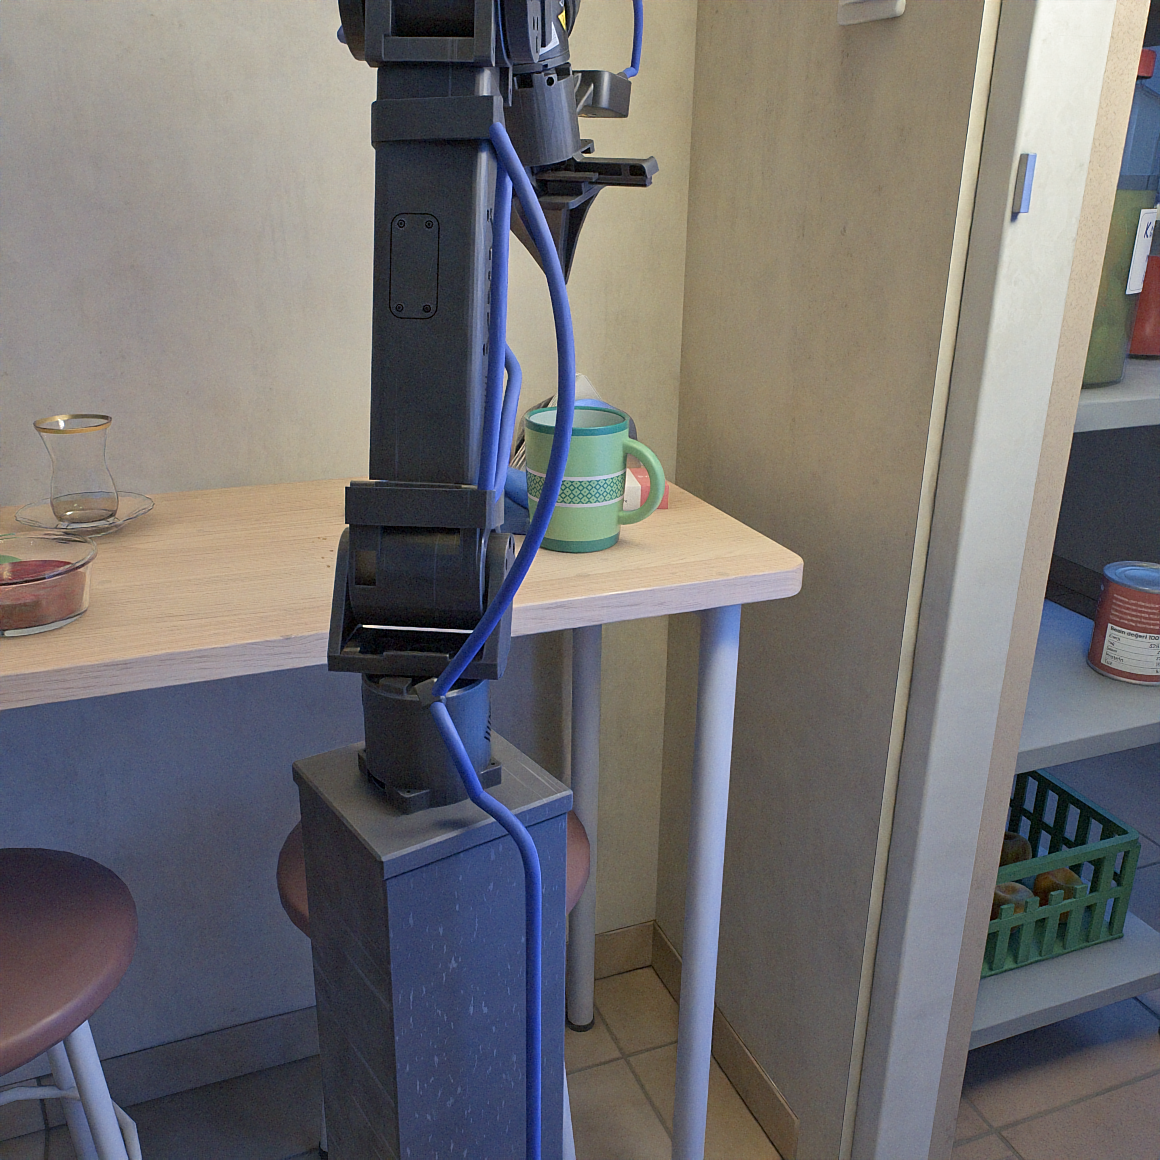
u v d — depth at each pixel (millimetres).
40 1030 851
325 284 1110
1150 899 1740
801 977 1194
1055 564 3046
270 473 1151
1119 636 1298
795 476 1088
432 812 524
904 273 903
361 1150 600
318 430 1155
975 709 968
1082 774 2095
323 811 539
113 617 801
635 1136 1302
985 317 843
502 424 522
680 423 1303
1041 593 1006
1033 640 1022
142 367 1072
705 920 1060
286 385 1128
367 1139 587
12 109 966
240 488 1117
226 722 1223
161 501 1071
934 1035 1096
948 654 934
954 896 1039
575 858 1055
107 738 1179
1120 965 1384
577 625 859
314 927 594
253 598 839
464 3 490
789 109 1026
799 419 1070
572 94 769
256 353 1107
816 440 1047
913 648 970
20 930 936
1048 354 868
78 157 996
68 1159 1264
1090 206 884
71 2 957
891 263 917
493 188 519
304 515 1036
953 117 832
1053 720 1214
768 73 1051
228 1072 1367
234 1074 1371
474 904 531
